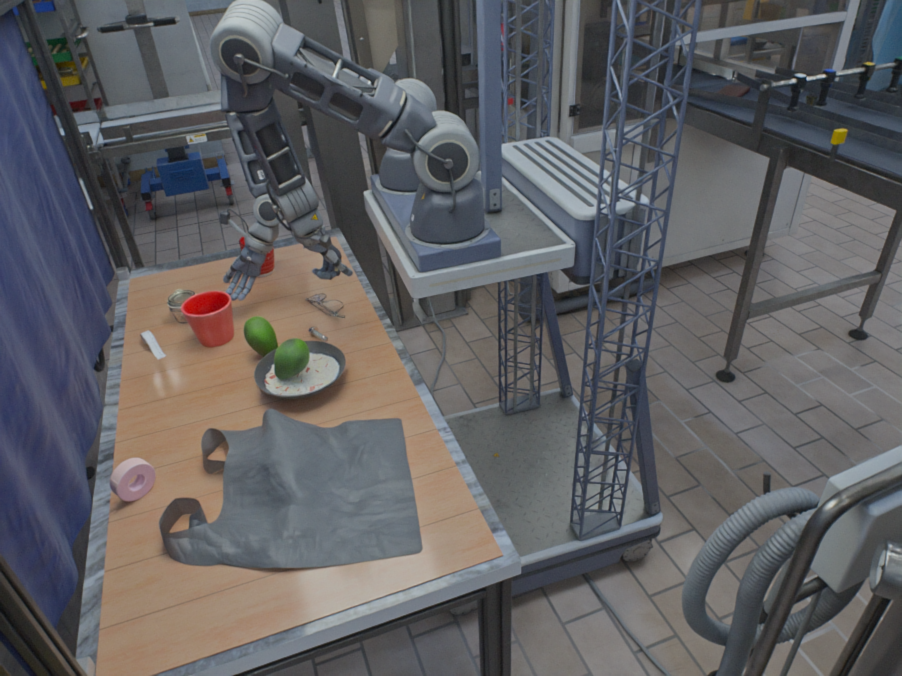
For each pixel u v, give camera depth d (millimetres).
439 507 1054
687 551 1833
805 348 2562
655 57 1073
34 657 743
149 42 3646
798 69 3904
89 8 4002
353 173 2429
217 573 975
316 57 1045
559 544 1663
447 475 1110
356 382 1336
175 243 3715
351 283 1675
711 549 1094
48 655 747
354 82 1060
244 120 1105
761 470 2061
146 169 4486
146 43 3643
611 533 1681
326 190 2496
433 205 1145
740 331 2311
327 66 1046
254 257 1486
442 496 1073
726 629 1235
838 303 2807
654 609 1695
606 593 1742
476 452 1950
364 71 1084
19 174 1235
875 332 2620
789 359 2512
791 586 903
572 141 2380
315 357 1356
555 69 2295
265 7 1012
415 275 1183
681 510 1952
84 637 904
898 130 1939
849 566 895
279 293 1656
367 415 1250
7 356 923
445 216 1153
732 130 2137
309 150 4891
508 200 1433
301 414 1264
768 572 1047
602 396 2401
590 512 1740
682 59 2754
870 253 3144
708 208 2812
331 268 1437
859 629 1171
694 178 2698
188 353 1459
